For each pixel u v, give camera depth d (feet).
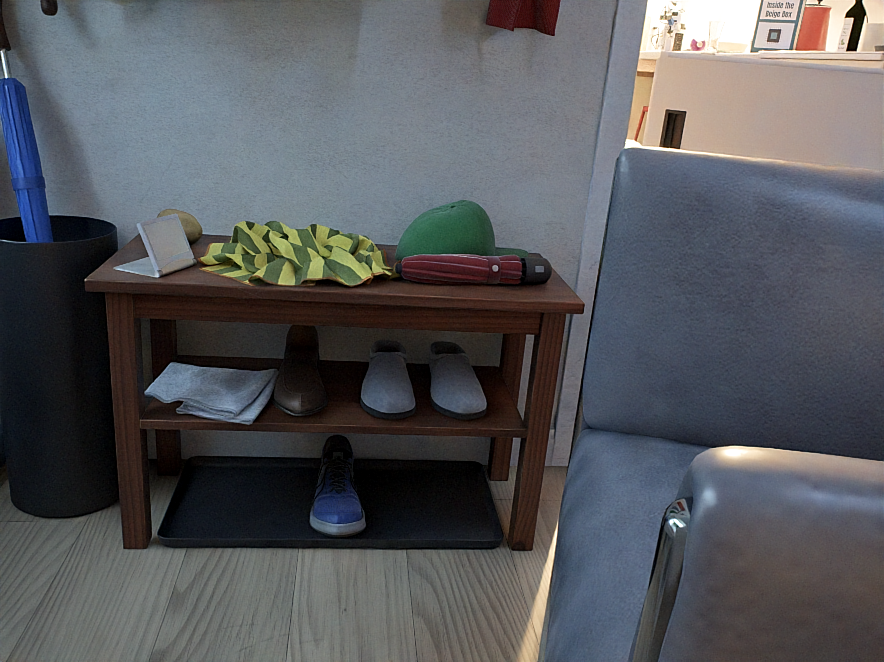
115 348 3.696
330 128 4.428
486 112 4.494
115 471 4.420
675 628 0.461
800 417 2.246
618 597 1.738
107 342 4.159
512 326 3.905
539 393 4.032
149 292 3.554
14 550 4.004
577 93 4.514
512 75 4.438
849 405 2.174
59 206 4.413
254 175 4.473
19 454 4.169
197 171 4.430
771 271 2.232
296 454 5.086
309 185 4.527
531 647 3.655
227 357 4.681
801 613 0.426
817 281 2.186
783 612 0.428
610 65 4.438
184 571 3.961
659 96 6.215
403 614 3.796
